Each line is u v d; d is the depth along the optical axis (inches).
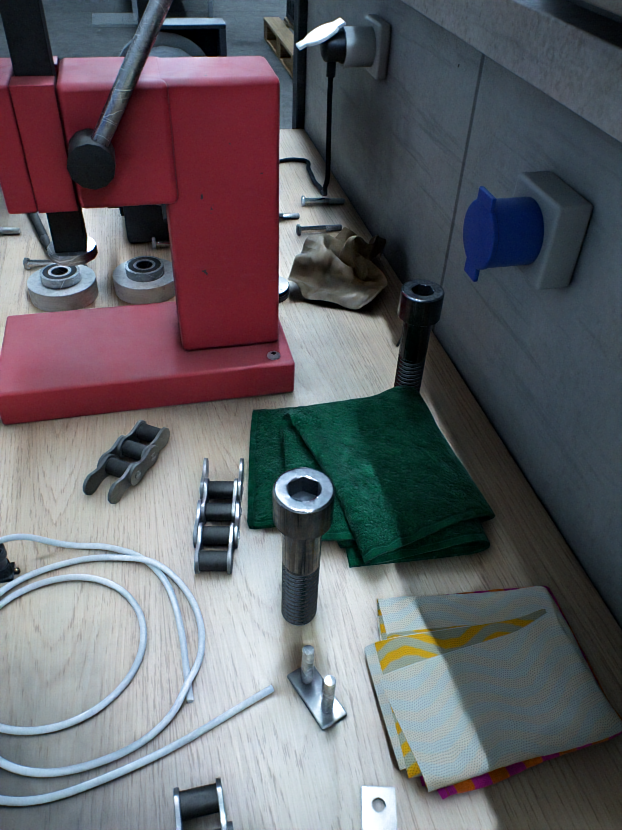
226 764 17.34
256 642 19.93
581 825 16.61
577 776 17.47
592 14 18.42
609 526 20.96
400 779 17.24
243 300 26.75
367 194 40.02
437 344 31.69
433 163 30.38
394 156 34.98
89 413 26.86
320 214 41.56
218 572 21.71
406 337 25.68
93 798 16.61
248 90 21.81
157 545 22.40
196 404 27.80
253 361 27.51
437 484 23.24
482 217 20.48
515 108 23.26
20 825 16.11
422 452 24.37
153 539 22.58
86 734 17.76
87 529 22.78
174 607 20.47
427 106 30.27
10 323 28.82
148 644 19.74
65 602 20.67
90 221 39.62
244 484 24.59
